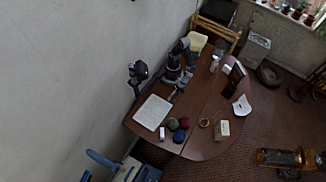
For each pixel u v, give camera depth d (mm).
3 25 274
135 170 1012
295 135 1819
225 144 1050
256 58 2121
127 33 749
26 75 377
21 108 397
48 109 501
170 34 1278
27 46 347
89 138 843
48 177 620
